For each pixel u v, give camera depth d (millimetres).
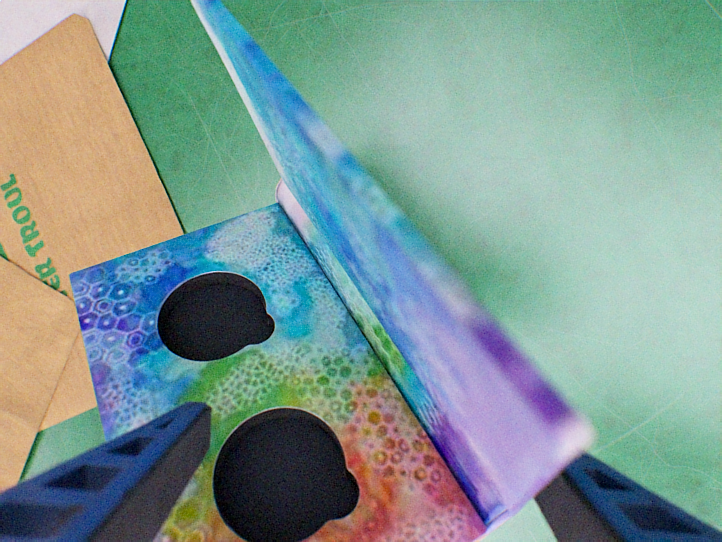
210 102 187
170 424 83
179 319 125
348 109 175
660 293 156
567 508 72
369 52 172
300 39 177
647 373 159
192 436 84
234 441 105
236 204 188
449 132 168
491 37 162
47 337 209
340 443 101
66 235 204
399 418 104
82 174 200
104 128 196
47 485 63
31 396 213
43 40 198
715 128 150
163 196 193
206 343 121
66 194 202
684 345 156
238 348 120
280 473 101
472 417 64
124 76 195
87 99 196
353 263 92
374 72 172
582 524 67
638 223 156
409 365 104
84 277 126
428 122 169
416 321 62
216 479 99
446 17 165
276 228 139
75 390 209
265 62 70
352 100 174
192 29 186
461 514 92
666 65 151
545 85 160
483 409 53
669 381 158
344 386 109
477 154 166
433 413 101
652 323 158
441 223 171
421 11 167
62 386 211
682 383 157
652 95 153
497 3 161
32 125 203
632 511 67
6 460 219
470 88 165
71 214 202
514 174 164
